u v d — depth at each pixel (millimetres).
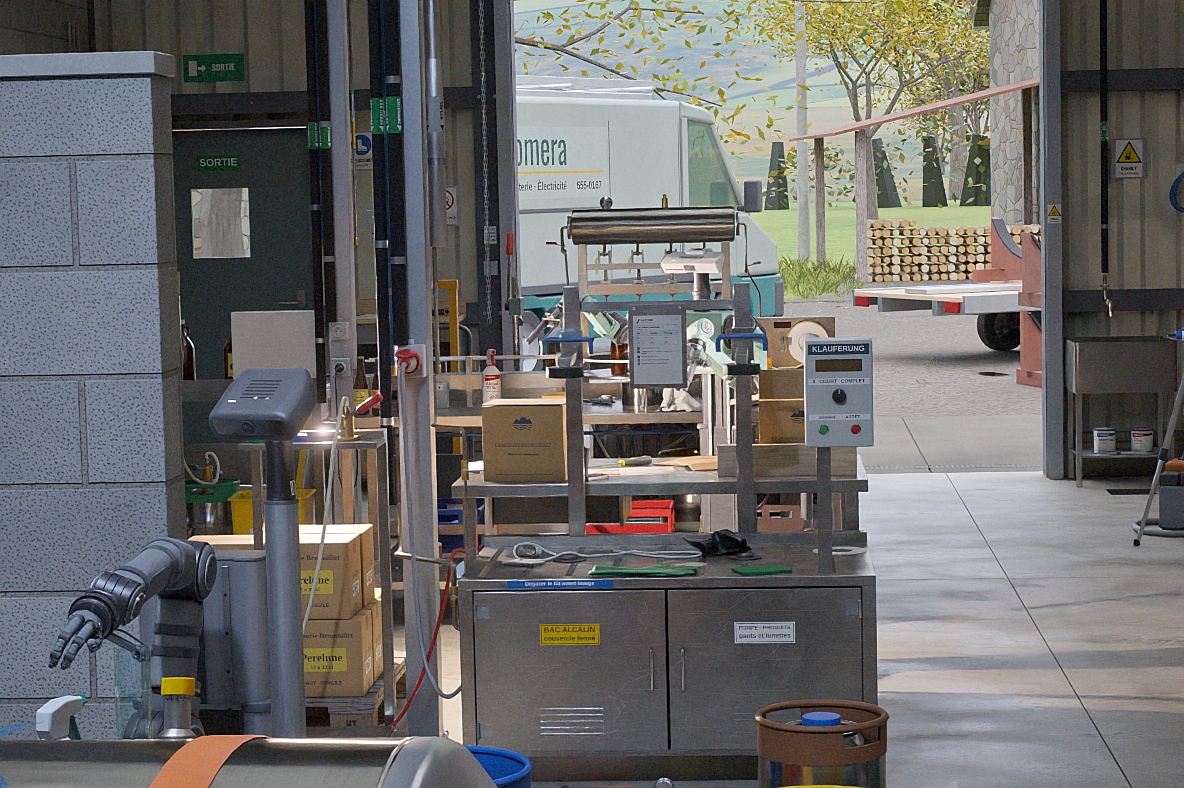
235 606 3898
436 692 7505
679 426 10699
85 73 4549
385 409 7798
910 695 8417
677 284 10545
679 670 7117
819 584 7063
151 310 4587
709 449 8846
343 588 7868
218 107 14501
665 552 7546
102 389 4606
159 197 4602
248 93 14483
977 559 11352
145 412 4604
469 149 14531
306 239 14673
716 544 7507
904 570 11085
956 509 13062
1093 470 14316
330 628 7874
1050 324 14165
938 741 7724
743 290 7647
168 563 3619
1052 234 14122
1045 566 11104
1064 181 14344
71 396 4612
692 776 7346
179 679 2238
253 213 14682
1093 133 14270
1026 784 7155
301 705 3826
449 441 14546
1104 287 14165
